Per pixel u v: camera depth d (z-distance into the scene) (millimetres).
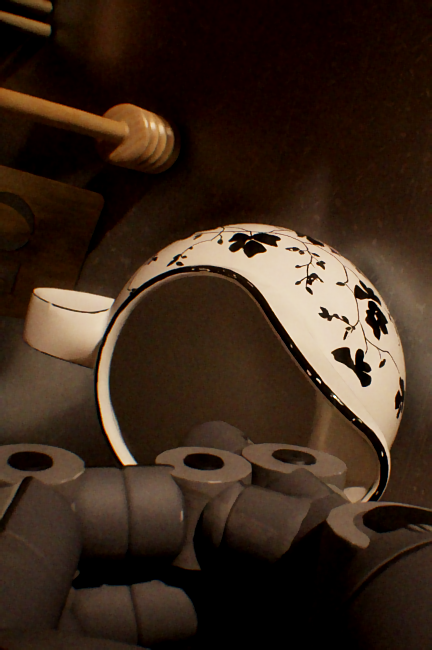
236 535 119
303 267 206
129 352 248
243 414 266
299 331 185
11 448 121
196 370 266
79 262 285
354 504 113
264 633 124
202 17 270
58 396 293
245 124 267
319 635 84
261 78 265
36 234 269
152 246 279
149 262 219
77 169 287
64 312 216
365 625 74
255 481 133
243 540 118
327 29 258
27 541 94
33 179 260
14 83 294
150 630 125
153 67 276
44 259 275
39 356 295
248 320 264
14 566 86
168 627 127
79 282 288
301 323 191
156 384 259
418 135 251
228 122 269
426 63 249
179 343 263
